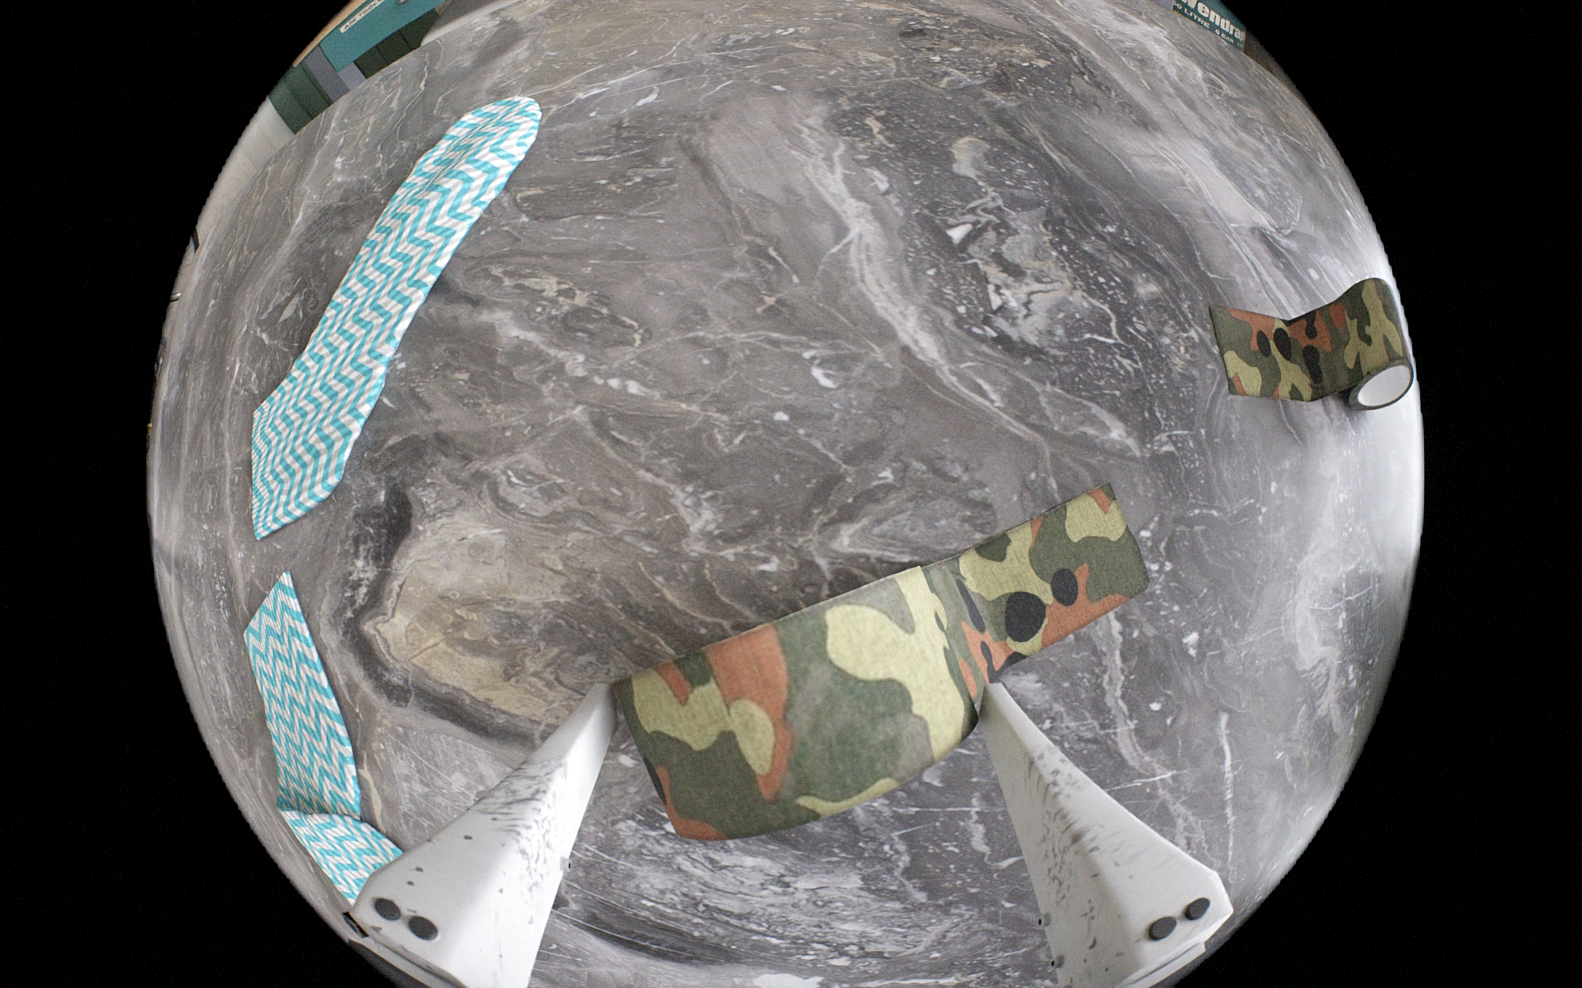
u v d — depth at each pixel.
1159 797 0.140
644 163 0.203
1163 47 0.204
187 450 0.218
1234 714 0.142
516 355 0.191
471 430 0.187
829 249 0.187
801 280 0.186
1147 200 0.182
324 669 0.175
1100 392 0.169
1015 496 0.166
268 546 0.190
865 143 0.196
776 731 0.094
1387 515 0.142
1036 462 0.167
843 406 0.176
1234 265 0.174
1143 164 0.186
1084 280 0.178
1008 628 0.158
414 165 0.213
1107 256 0.179
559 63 0.227
